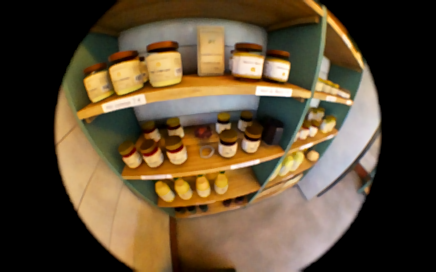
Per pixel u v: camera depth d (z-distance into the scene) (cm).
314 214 79.3
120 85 17.5
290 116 40.2
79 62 11.6
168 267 34.6
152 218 50.6
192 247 66.4
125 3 10.0
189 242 70.5
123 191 34.8
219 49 30.1
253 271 43.6
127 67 16.6
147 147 32.2
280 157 48.9
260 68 24.0
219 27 27.4
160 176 35.2
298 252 48.6
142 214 42.4
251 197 85.9
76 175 13.5
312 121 50.2
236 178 76.0
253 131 40.9
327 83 31.7
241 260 55.2
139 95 18.5
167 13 23.7
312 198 98.2
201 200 61.4
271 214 93.6
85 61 13.8
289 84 33.7
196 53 41.6
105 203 21.7
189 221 89.9
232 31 38.0
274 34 35.8
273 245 63.4
